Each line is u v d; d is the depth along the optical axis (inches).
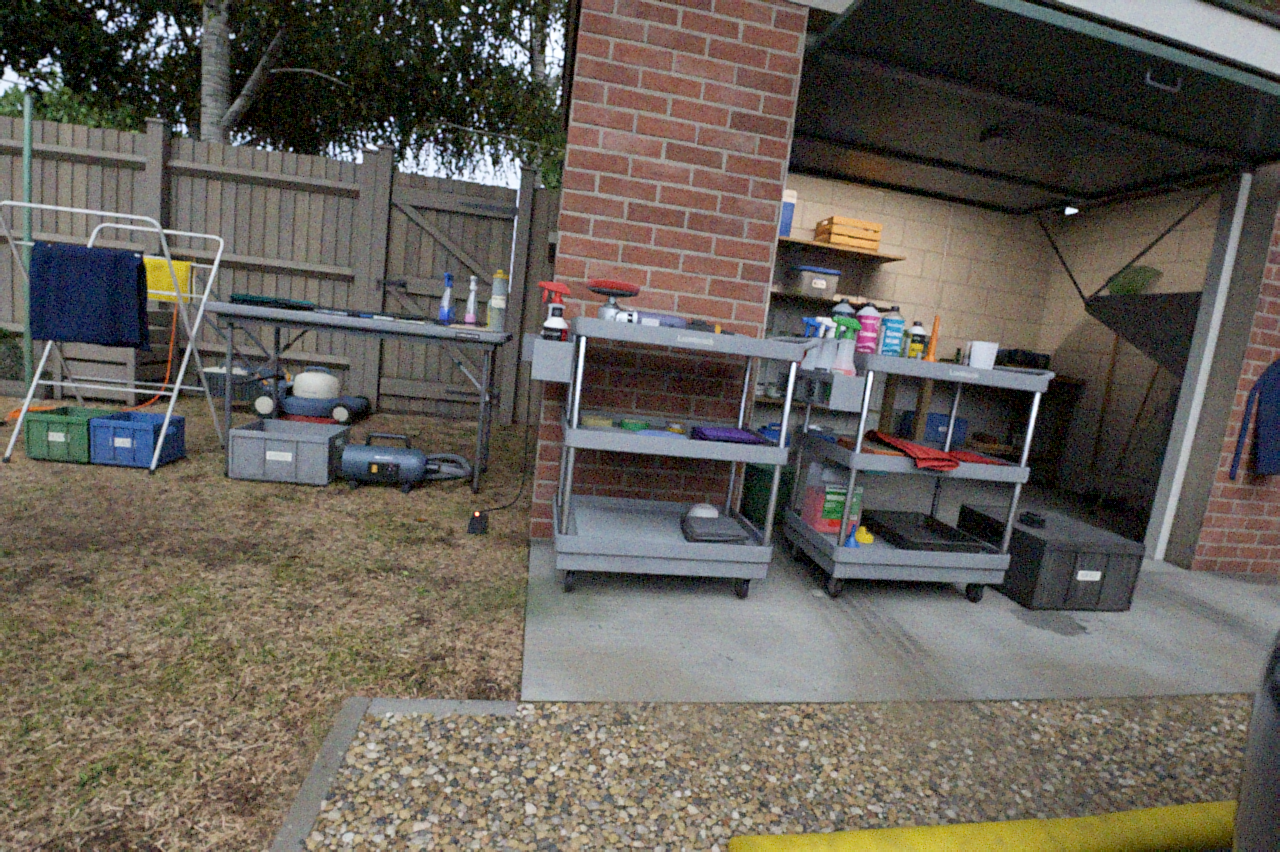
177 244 161.59
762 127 84.29
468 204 168.95
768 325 189.01
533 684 52.65
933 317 197.04
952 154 122.47
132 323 93.73
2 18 205.65
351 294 171.30
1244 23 92.30
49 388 140.55
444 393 176.56
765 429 184.72
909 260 193.28
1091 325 185.48
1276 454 105.18
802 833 39.45
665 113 81.89
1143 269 169.47
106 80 234.44
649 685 54.70
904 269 193.50
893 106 103.51
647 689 54.03
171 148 157.30
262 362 170.29
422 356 174.87
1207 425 110.73
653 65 80.52
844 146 124.75
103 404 142.97
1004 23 74.05
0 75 208.17
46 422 93.56
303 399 151.52
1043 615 81.92
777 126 84.62
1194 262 155.05
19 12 202.73
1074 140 106.43
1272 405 106.11
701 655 61.16
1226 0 90.03
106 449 95.98
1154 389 163.53
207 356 167.50
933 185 144.87
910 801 43.47
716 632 66.52
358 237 165.27
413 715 46.74
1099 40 72.66
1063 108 93.96
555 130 305.07
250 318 94.50
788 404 70.60
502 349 178.28
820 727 51.46
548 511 88.42
